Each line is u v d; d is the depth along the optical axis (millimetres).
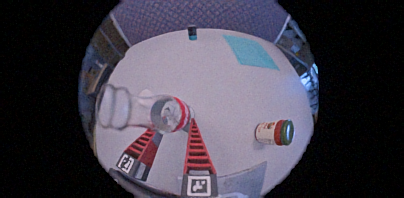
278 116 192
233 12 345
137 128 201
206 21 458
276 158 117
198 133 89
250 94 241
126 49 1628
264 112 208
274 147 143
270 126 124
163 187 105
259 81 264
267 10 200
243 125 198
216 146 179
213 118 215
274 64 320
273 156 126
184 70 298
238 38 438
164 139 190
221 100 237
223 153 167
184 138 192
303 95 207
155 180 117
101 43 800
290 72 300
